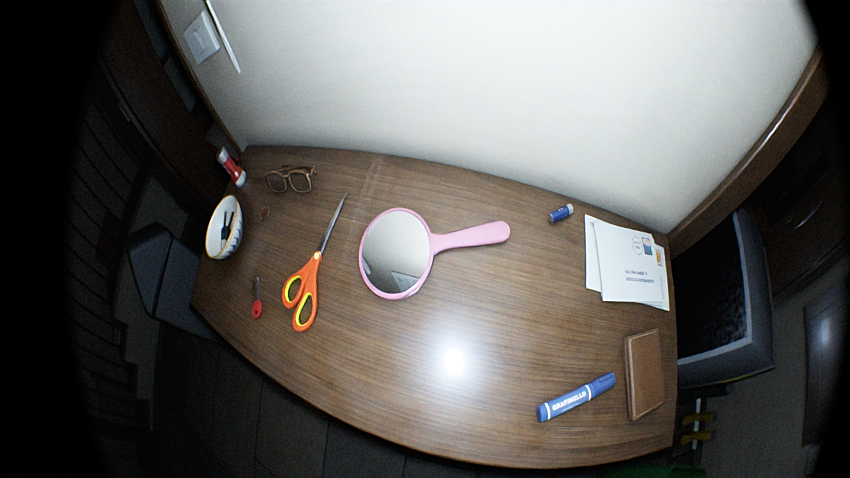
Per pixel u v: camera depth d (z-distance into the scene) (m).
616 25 0.158
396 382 0.282
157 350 0.713
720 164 0.200
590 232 0.364
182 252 0.615
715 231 0.506
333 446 0.879
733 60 0.090
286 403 0.916
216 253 0.294
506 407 0.277
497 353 0.300
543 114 0.282
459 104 0.302
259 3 0.163
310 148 0.406
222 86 0.266
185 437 0.630
